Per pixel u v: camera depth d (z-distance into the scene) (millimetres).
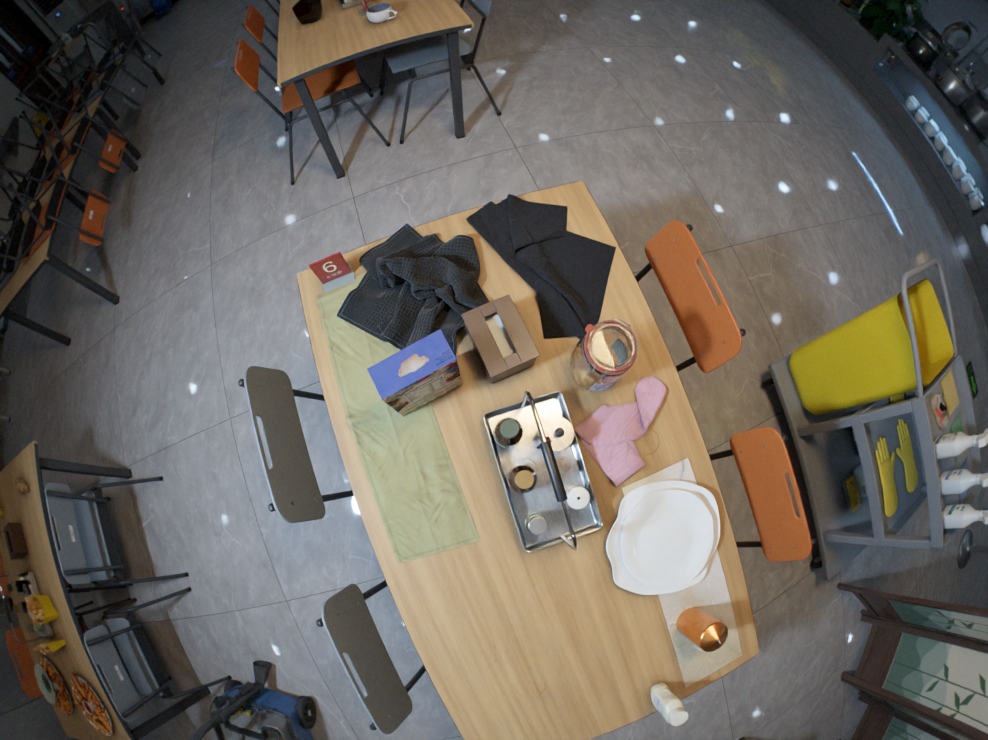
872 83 2082
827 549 1432
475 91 1996
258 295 1756
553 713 800
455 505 888
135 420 1635
